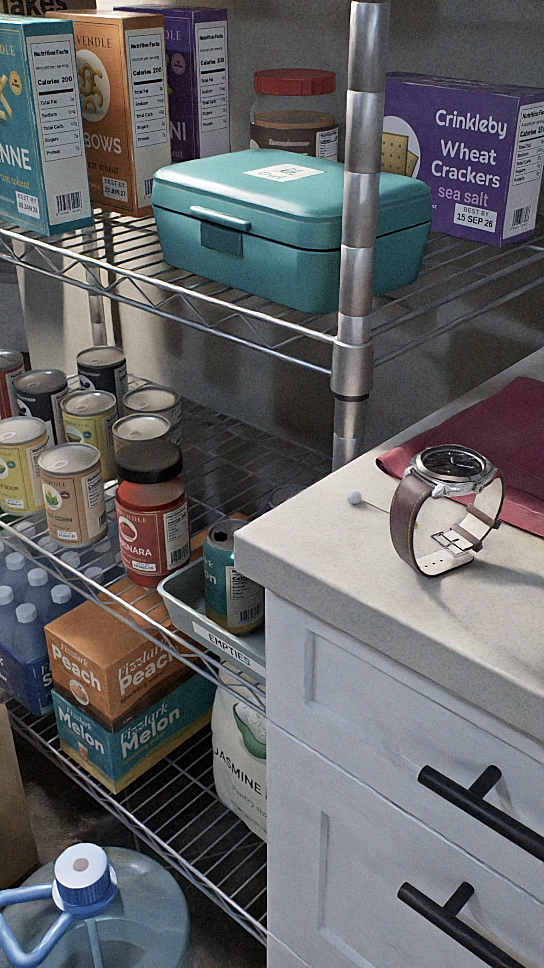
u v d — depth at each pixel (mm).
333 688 626
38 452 1182
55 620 1277
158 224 800
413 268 763
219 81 989
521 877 558
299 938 790
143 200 954
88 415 1229
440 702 545
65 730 1355
